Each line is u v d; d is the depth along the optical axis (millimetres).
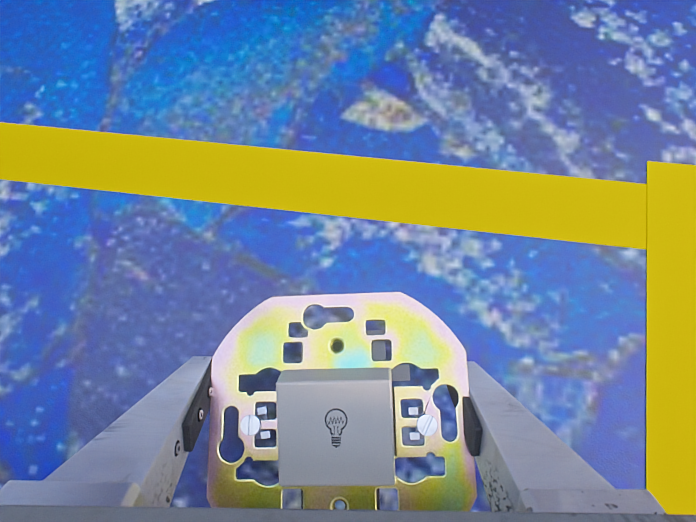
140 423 118
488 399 133
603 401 157
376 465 128
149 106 194
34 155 192
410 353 141
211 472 138
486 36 190
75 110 196
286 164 184
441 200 176
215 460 139
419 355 141
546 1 191
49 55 203
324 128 186
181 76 196
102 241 182
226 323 172
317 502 134
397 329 143
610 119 178
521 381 160
